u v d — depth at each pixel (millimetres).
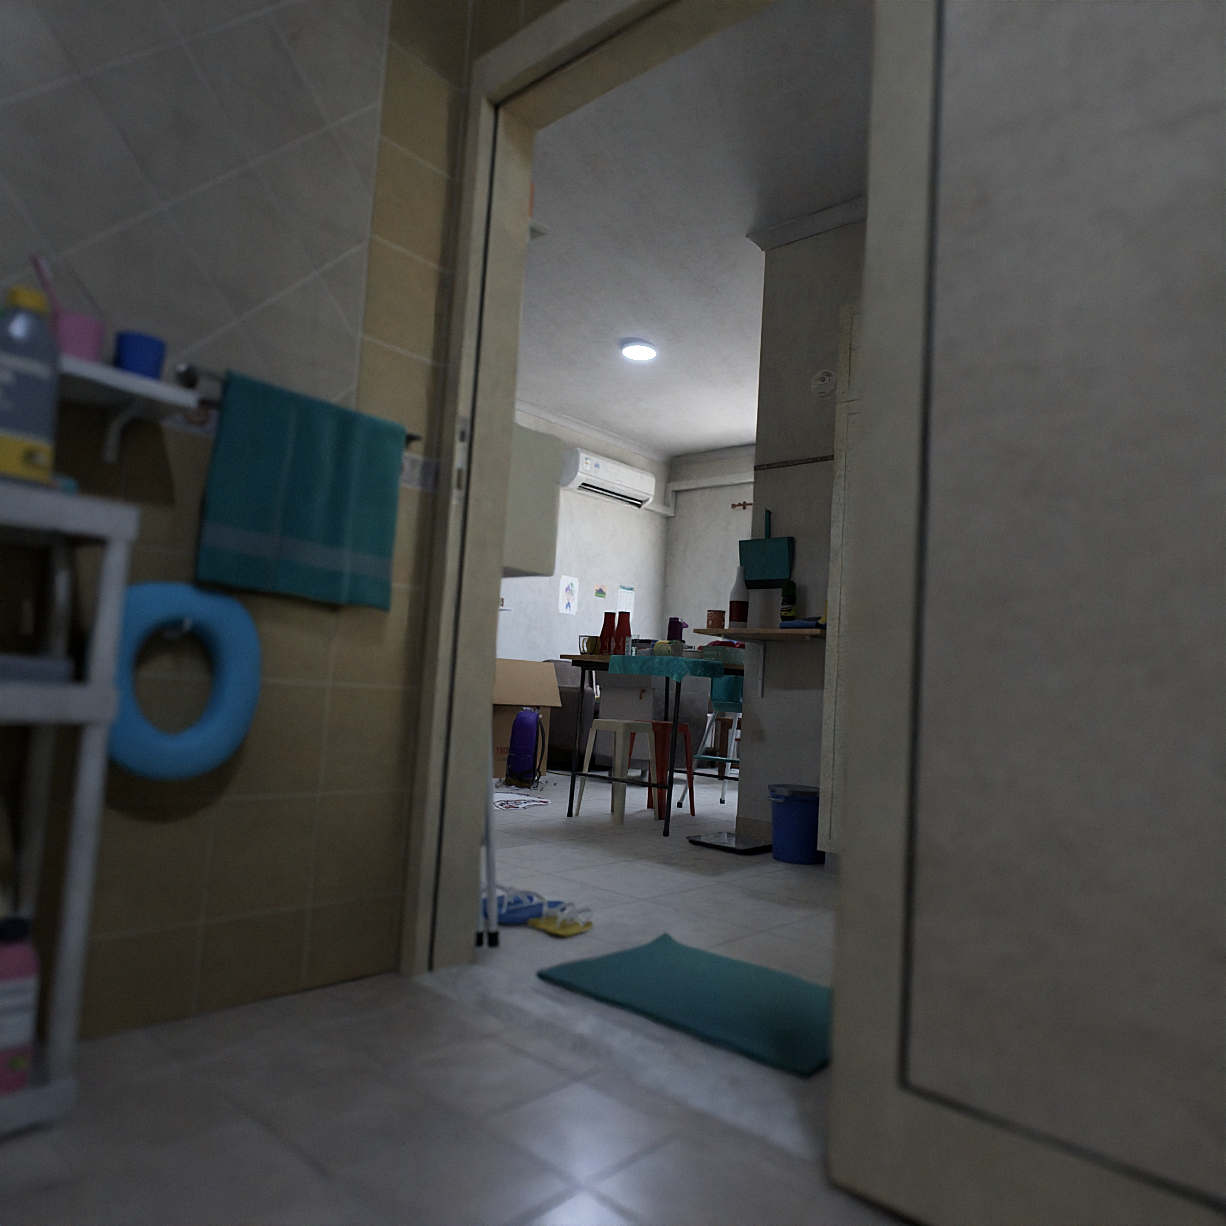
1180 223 939
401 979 1749
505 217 1948
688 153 3502
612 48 1718
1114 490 956
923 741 1074
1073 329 1003
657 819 4113
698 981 1831
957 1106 996
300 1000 1605
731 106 3207
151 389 1322
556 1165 1108
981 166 1098
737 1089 1331
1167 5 970
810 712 3631
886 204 1174
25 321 1127
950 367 1099
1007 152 1077
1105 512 960
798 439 3870
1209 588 887
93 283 1396
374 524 1702
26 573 1325
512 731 5133
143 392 1313
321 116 1694
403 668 1823
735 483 7583
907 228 1149
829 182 3637
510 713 5584
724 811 4595
